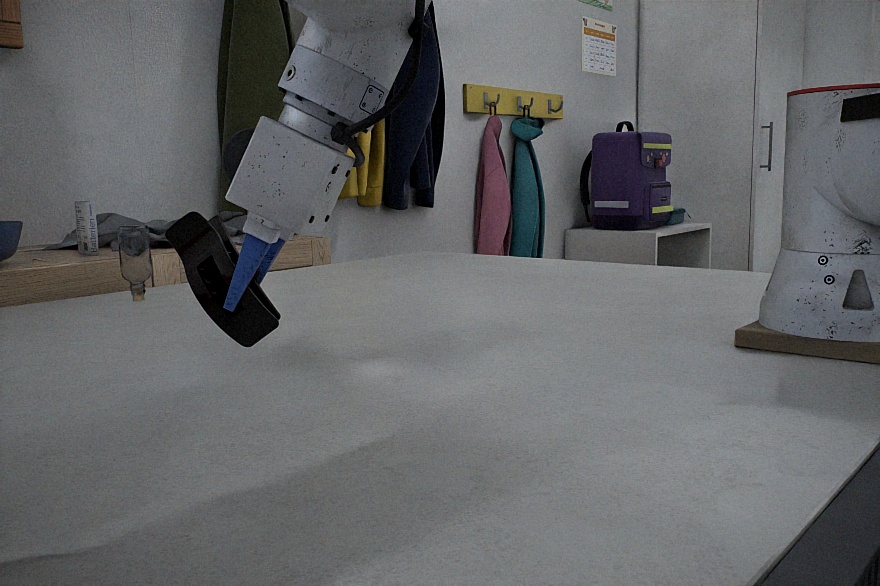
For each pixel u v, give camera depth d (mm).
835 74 3689
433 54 2279
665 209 3114
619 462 457
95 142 1671
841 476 430
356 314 951
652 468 446
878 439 488
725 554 346
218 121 1887
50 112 1594
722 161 3406
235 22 1814
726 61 3343
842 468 441
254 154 598
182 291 1169
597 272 1291
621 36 3459
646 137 3001
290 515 394
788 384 612
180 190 1836
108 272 1257
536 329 841
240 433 521
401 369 682
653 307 959
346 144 619
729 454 466
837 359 687
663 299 1015
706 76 3402
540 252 2976
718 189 3432
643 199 3039
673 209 3307
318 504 407
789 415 536
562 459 463
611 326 849
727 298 1013
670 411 550
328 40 589
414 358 721
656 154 3084
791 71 3598
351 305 1016
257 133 596
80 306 1050
